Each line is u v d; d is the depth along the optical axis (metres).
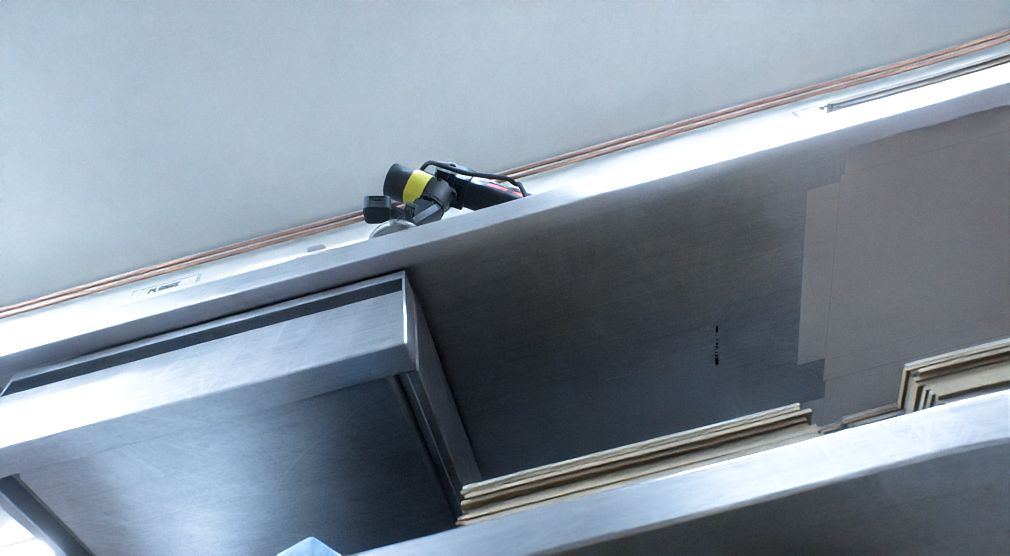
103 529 0.644
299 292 0.648
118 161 2.250
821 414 0.892
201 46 2.078
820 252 0.741
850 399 0.882
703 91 2.337
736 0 2.176
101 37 2.031
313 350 0.564
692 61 2.273
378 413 0.599
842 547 0.391
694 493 0.370
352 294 0.648
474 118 2.299
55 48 2.034
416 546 0.386
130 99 2.143
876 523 0.381
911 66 2.227
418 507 0.676
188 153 2.262
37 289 2.484
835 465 0.362
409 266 0.693
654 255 0.719
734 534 0.371
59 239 2.383
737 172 0.627
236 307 0.649
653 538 0.364
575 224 0.687
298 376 0.550
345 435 0.609
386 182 1.096
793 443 0.417
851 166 0.684
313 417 0.593
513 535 0.376
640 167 0.648
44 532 0.630
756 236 0.720
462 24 2.125
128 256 2.450
